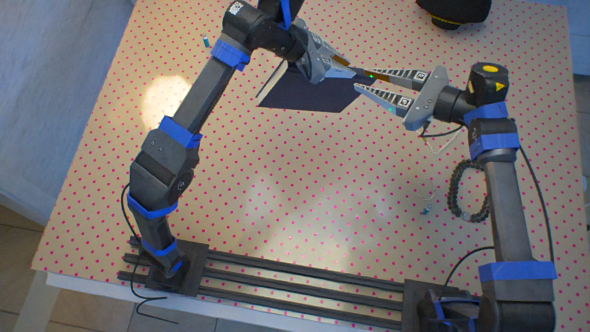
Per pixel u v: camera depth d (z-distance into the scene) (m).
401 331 0.985
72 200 1.141
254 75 1.288
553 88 1.263
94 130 1.221
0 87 1.269
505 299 0.590
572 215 1.114
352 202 1.133
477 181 1.153
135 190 0.717
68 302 1.732
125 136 1.213
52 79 1.495
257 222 1.114
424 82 0.813
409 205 1.128
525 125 1.216
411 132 1.210
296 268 1.051
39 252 1.088
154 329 1.691
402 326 0.989
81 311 1.718
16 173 1.379
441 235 1.097
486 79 0.686
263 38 0.684
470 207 1.125
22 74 1.349
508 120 0.681
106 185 1.156
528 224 1.106
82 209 1.131
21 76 1.346
